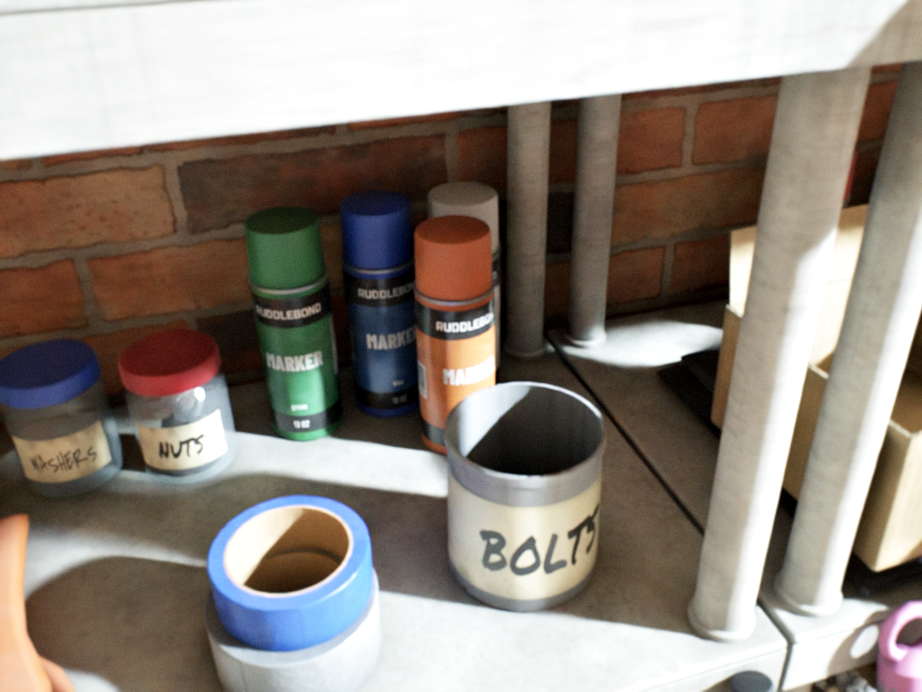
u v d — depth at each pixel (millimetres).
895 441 534
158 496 715
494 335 725
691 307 974
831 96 394
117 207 750
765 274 448
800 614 596
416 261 683
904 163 438
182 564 648
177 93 295
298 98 308
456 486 580
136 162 737
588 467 555
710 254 971
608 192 819
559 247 907
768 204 435
